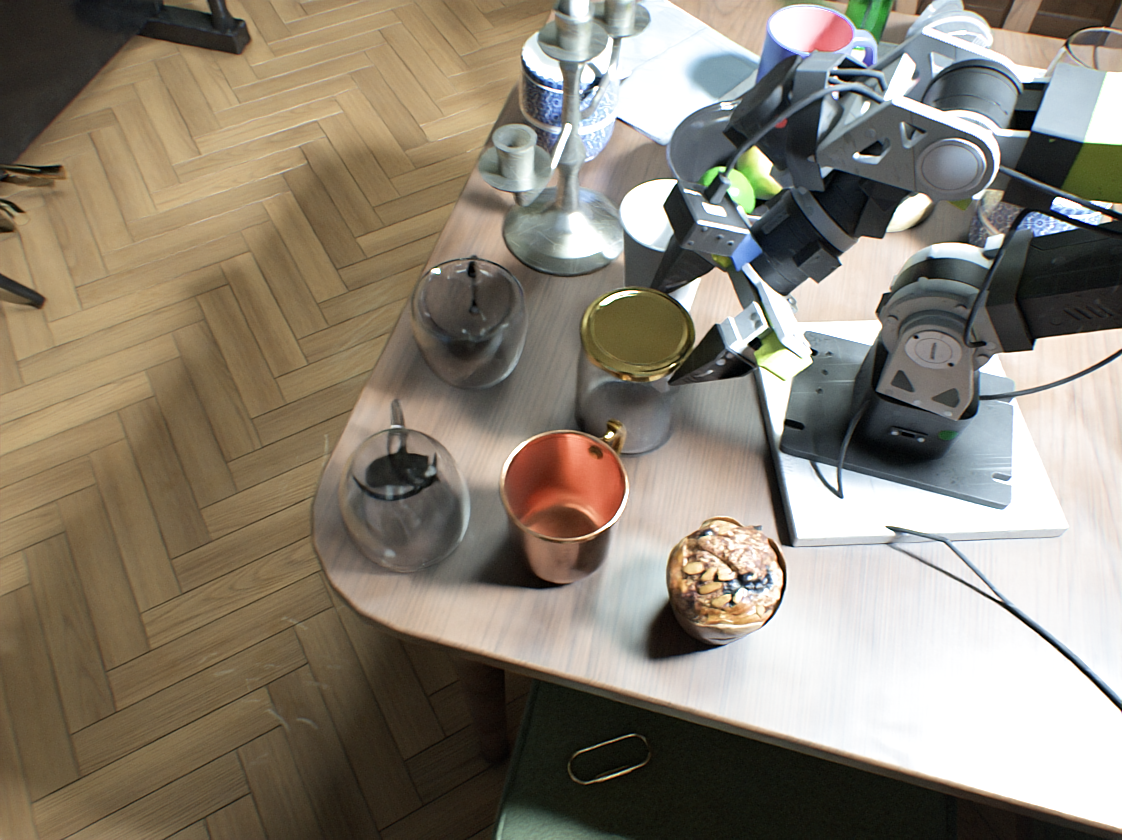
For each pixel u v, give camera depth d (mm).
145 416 1625
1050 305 540
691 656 625
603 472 639
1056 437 736
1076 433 739
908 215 852
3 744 1297
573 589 652
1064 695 615
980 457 694
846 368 741
